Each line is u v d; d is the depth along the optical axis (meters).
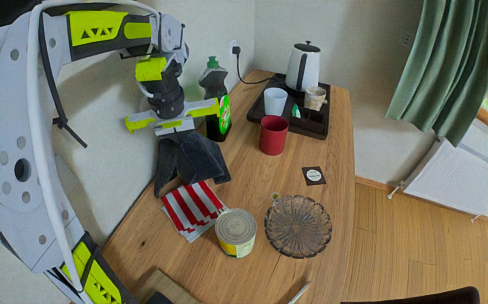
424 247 0.942
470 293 0.134
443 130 0.678
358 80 0.923
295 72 0.774
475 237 0.823
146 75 0.247
